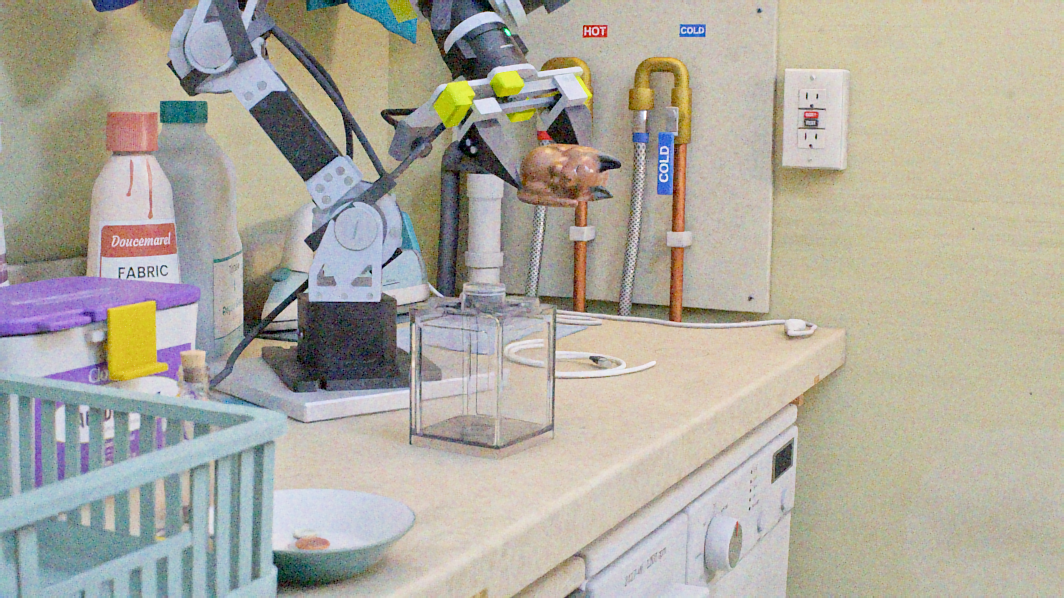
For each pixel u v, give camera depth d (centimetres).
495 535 78.4
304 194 169.1
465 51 112.9
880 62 156.0
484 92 112.8
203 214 124.1
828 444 163.6
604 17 168.8
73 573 68.3
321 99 170.9
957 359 155.7
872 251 158.8
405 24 161.1
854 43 157.1
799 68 160.3
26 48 124.8
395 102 184.9
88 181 134.1
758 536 138.7
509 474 92.0
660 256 169.0
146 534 67.3
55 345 77.3
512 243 177.7
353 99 177.7
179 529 66.4
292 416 107.4
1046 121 148.4
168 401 65.6
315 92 169.6
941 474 157.8
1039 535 153.3
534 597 88.8
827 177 160.2
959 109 152.6
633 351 142.4
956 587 158.3
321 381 112.0
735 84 162.4
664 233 168.4
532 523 82.0
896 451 160.0
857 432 161.8
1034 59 148.2
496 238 175.2
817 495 164.8
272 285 161.2
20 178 125.6
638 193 165.9
